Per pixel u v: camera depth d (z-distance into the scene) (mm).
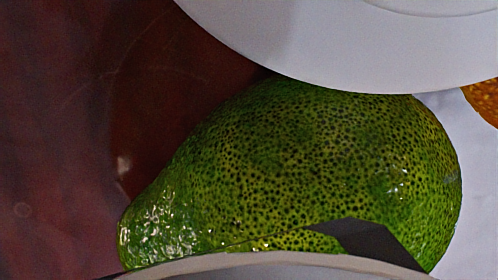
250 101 241
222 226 231
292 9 160
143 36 268
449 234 239
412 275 79
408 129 230
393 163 223
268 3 159
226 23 160
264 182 225
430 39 166
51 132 284
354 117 227
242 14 159
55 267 317
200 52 273
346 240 82
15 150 287
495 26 166
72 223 306
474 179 312
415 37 165
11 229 305
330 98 232
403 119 231
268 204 224
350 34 164
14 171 292
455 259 334
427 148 231
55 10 261
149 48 271
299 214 222
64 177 295
